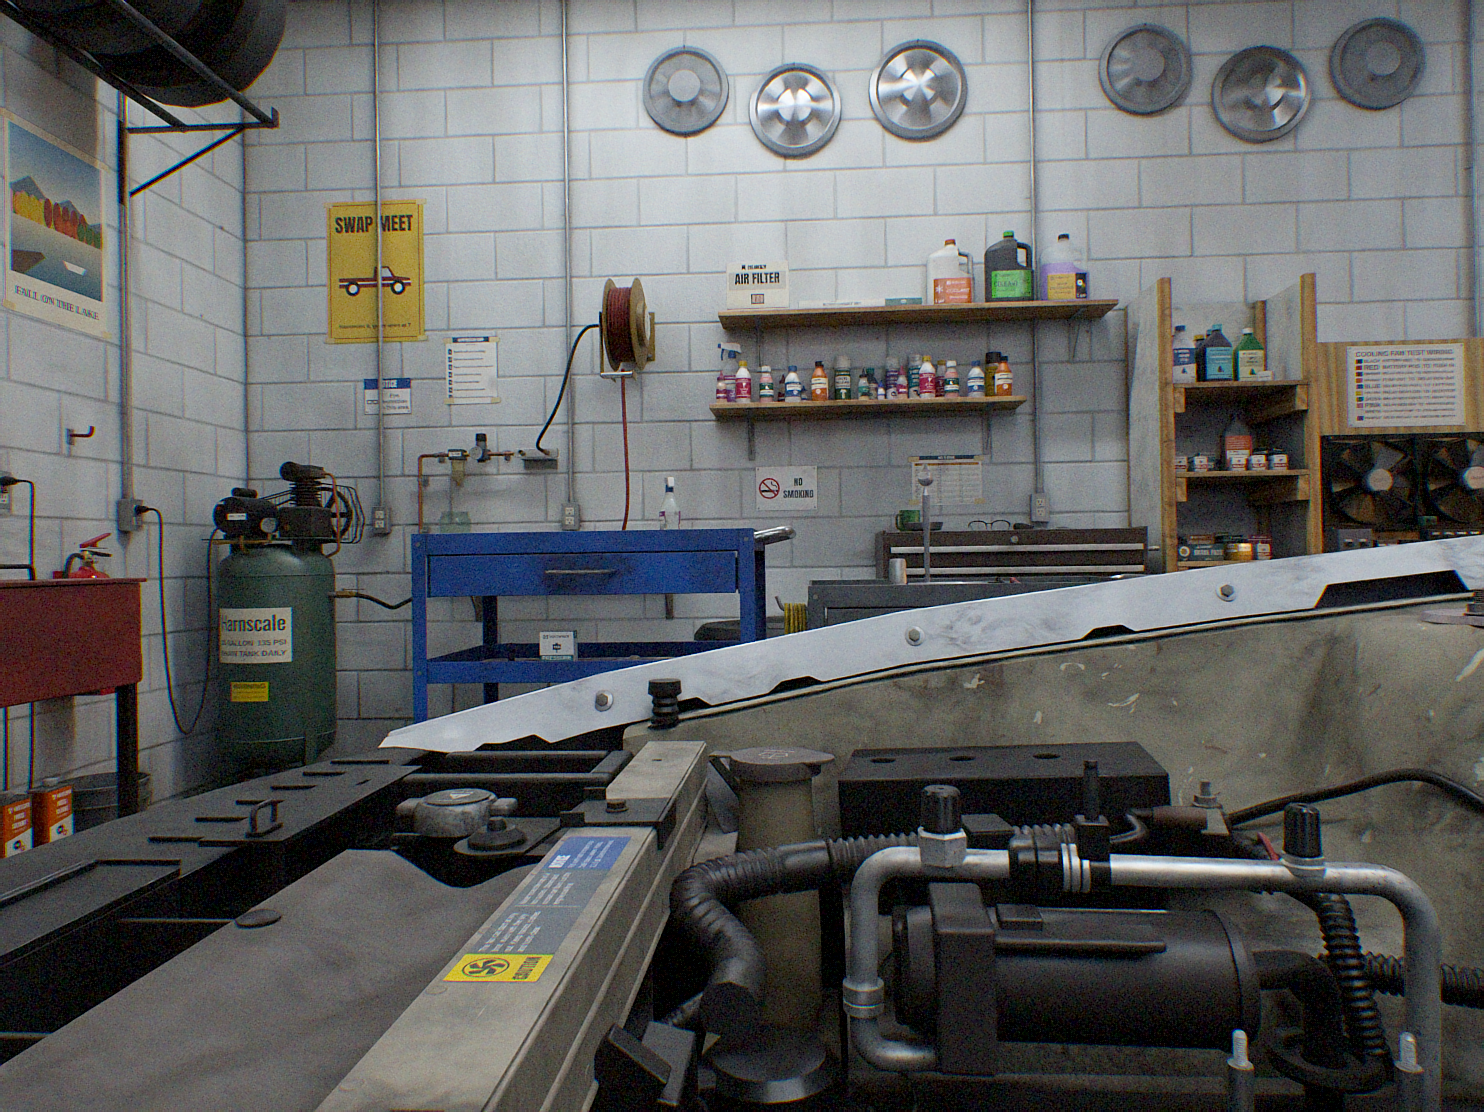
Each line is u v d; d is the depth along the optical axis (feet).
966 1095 2.139
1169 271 12.845
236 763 13.270
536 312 13.369
